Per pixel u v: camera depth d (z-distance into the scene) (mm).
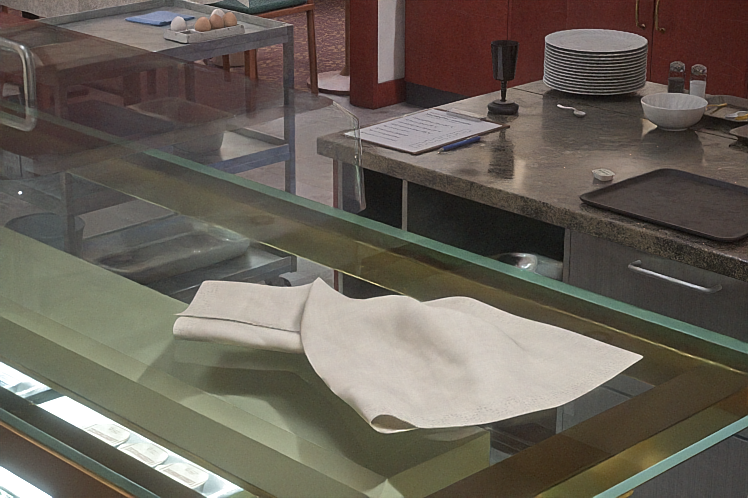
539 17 6871
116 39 4615
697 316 3041
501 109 3824
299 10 7116
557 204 3197
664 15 5583
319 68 7928
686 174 3355
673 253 3009
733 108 3879
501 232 3789
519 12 6773
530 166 3437
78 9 6175
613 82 3963
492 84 6905
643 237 3050
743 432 3028
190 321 1048
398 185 3801
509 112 3830
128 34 4677
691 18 5507
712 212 3139
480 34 6887
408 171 3460
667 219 3099
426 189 3569
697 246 2969
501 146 3578
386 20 7138
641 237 3053
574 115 3823
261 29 4743
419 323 991
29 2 6409
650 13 5623
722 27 5428
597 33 4101
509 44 3837
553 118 3798
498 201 3294
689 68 5561
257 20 4789
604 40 4067
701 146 3581
